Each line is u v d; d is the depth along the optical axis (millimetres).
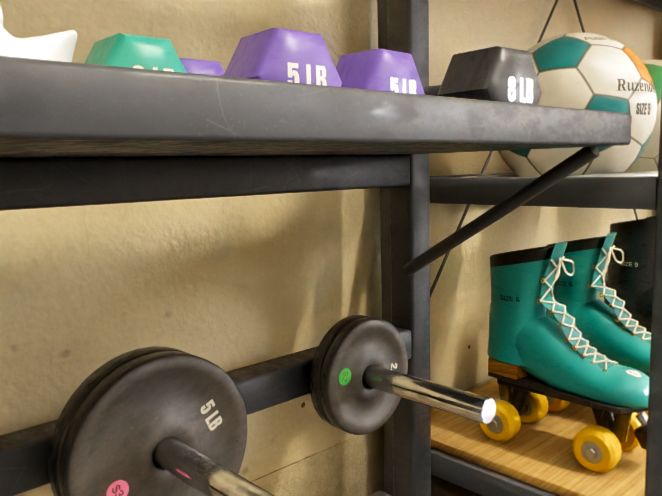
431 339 1100
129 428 517
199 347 781
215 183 614
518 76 548
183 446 520
